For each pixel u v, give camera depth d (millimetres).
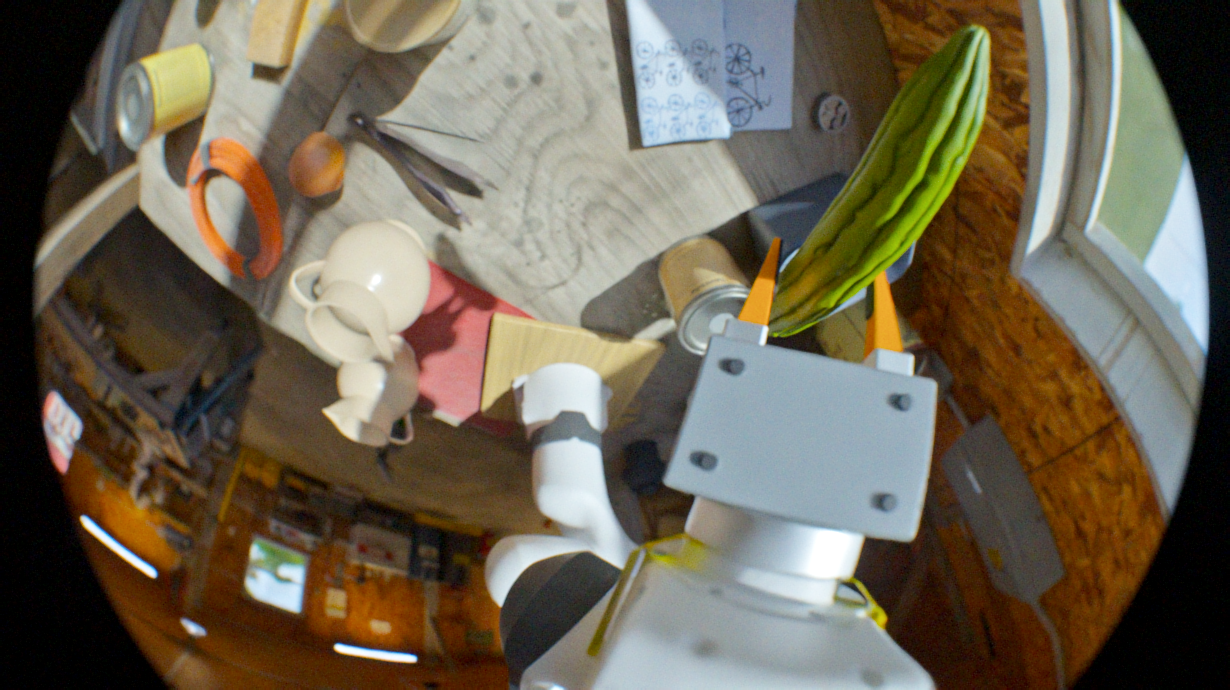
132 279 877
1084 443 161
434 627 3443
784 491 89
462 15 218
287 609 2046
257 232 329
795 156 394
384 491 3526
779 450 96
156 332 1265
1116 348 113
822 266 127
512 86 304
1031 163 165
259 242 340
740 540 84
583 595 154
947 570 1081
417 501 3786
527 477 3331
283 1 141
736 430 103
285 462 2959
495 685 2531
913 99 69
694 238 457
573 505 433
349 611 2744
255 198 279
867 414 91
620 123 350
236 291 378
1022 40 94
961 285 449
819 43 289
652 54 287
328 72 235
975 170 276
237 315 1442
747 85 322
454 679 2526
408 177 347
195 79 130
